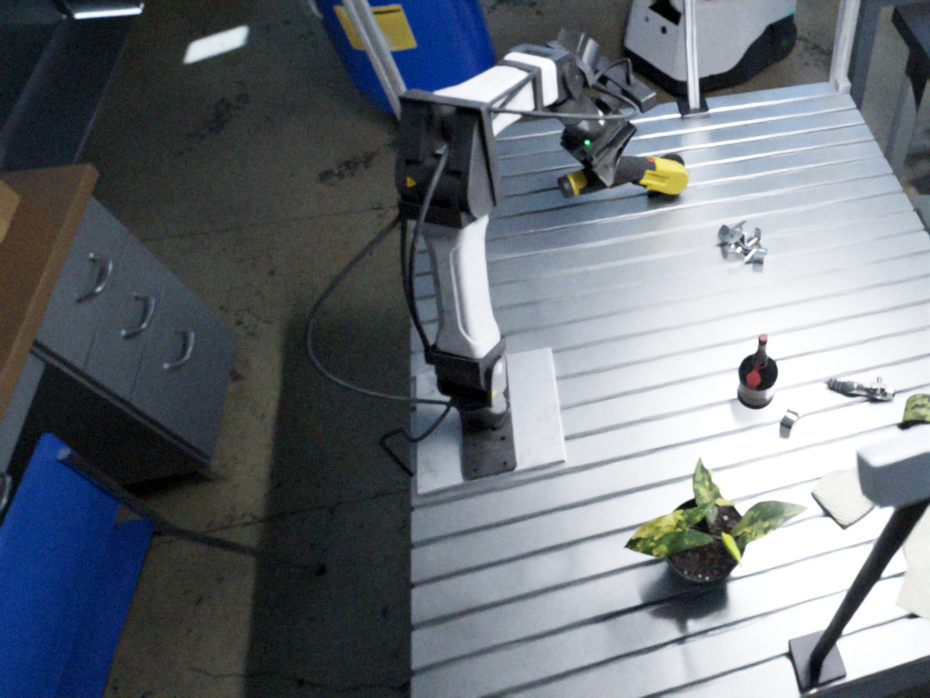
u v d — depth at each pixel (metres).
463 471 0.963
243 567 1.686
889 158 2.086
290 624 1.619
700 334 1.135
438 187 0.757
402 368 2.032
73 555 1.062
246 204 2.362
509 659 0.841
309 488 1.808
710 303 1.173
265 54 2.837
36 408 1.382
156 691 1.525
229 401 1.937
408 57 2.253
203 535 1.382
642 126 1.426
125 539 1.269
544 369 1.066
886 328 1.165
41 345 1.268
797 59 3.041
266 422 1.908
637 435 1.024
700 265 1.220
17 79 2.587
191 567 1.678
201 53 2.815
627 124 1.104
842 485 0.989
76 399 1.391
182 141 2.518
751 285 1.207
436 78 2.347
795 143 1.424
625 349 1.110
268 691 1.538
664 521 0.802
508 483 0.971
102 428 1.482
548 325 1.134
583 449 1.006
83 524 1.087
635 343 1.117
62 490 1.043
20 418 1.192
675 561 0.844
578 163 1.351
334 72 2.797
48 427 1.435
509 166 1.334
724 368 1.100
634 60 2.829
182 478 1.803
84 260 1.403
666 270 1.209
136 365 1.492
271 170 2.461
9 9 2.613
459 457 0.975
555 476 0.992
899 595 0.909
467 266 0.824
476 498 0.954
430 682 0.822
